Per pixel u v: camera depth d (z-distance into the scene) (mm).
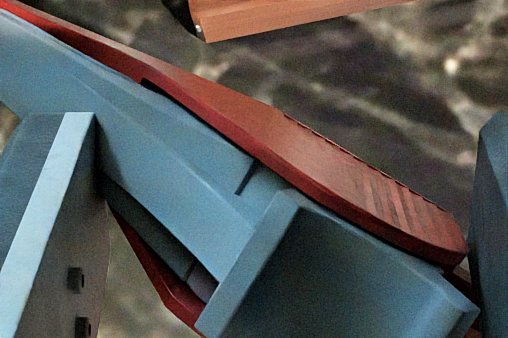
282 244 109
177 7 292
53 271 103
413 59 283
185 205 118
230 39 289
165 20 292
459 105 279
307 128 141
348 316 111
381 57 284
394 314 110
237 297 110
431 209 138
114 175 124
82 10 294
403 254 113
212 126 125
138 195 122
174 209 119
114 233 278
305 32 288
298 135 132
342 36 287
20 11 137
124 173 123
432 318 106
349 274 111
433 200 274
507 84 280
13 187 109
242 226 112
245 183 119
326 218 110
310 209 109
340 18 288
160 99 129
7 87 132
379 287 110
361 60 284
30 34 131
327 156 129
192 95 126
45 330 100
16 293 93
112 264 276
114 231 278
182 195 118
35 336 96
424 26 286
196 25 277
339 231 110
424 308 109
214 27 277
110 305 273
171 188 119
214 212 115
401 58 284
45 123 122
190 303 119
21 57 131
